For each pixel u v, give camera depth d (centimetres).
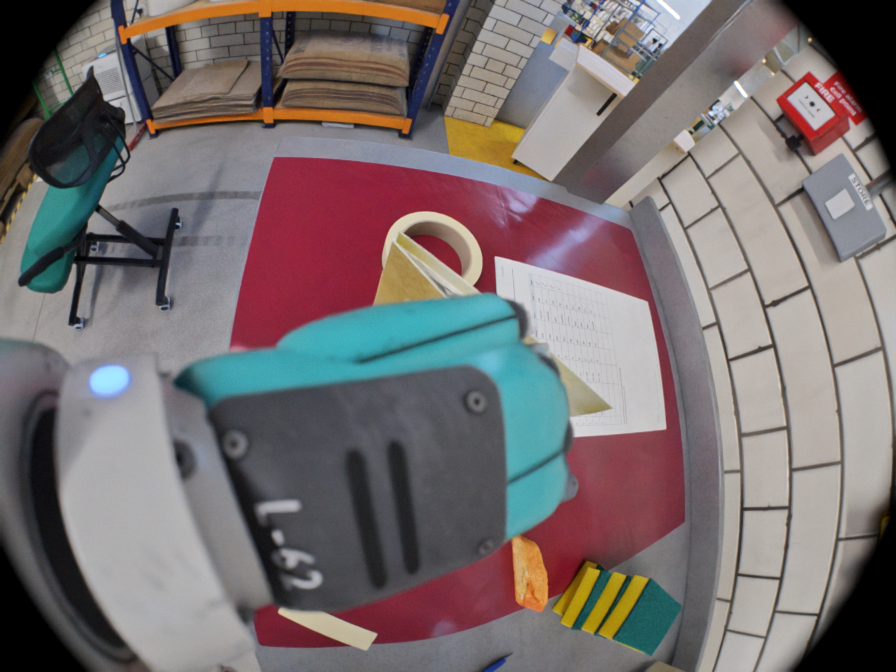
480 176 40.7
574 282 39.4
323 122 143.9
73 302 69.6
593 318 38.6
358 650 18.9
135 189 99.9
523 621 24.1
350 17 111.1
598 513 30.5
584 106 125.7
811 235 20.1
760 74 470.4
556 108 134.0
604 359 37.1
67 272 55.1
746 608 20.2
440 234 33.9
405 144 158.9
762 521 24.3
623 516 31.4
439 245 34.4
